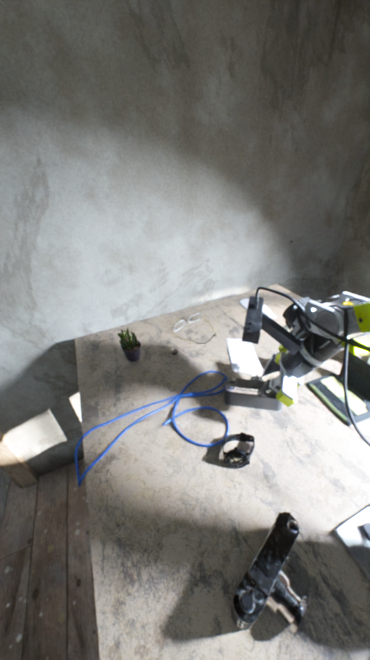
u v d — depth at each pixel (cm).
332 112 90.8
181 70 69.0
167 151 77.6
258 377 59.4
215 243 100.0
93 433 54.8
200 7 64.1
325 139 95.1
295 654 28.9
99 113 67.2
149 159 76.9
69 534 108.5
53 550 104.3
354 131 97.9
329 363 67.8
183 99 72.5
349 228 120.6
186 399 60.9
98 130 68.9
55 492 123.2
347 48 81.9
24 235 74.8
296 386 49.4
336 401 55.9
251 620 27.4
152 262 94.1
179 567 35.8
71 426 121.0
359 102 92.7
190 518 40.6
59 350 98.2
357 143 101.1
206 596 33.2
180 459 48.7
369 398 56.8
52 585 95.5
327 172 102.7
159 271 97.1
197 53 68.5
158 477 46.2
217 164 85.1
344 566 34.7
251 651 29.3
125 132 71.3
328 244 123.6
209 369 69.0
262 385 54.4
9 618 89.2
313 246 120.6
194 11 64.1
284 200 101.8
